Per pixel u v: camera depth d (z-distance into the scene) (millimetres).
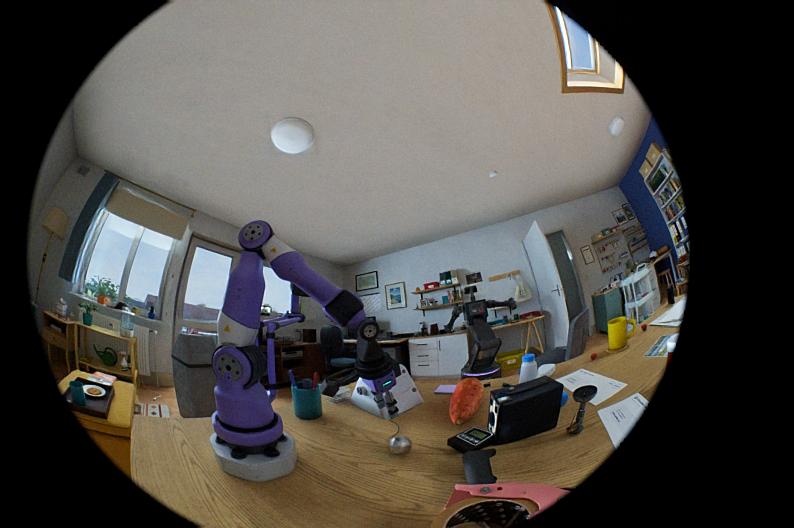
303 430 263
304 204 2204
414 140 1372
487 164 1541
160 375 927
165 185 1366
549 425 84
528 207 2202
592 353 193
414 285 3357
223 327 206
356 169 1719
